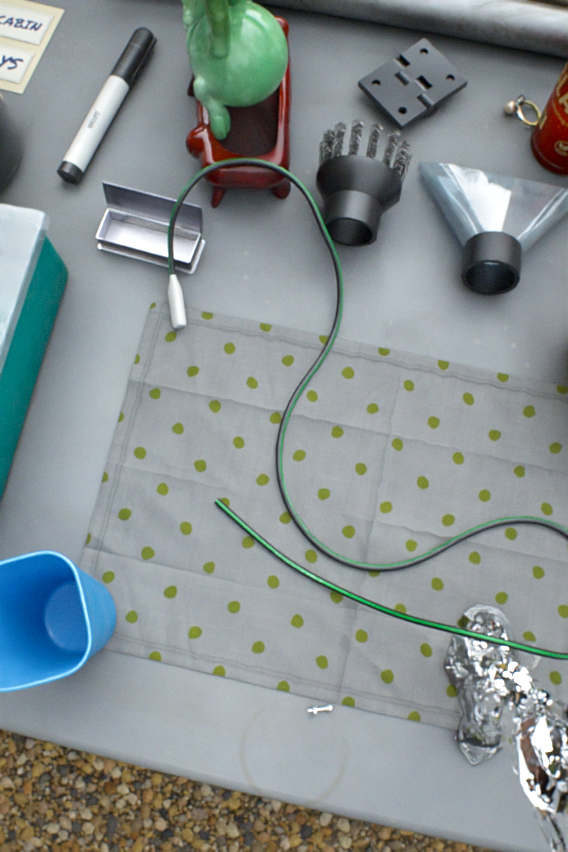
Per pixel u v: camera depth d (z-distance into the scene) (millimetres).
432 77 527
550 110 483
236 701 443
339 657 447
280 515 468
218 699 443
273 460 477
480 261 467
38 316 470
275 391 488
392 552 461
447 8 524
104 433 485
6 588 401
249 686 445
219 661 448
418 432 478
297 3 544
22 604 425
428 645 447
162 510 471
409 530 464
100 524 470
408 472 473
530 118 534
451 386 486
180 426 484
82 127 523
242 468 476
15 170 534
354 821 1099
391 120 525
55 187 529
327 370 490
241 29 427
